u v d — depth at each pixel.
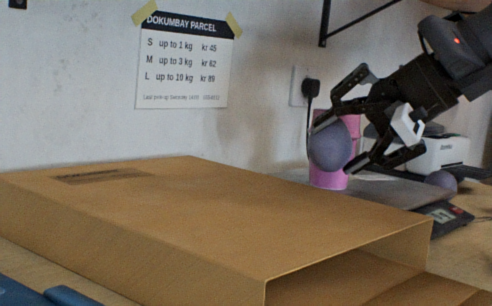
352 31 1.362
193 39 0.981
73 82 0.825
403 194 0.985
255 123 1.151
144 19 0.895
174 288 0.544
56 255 0.647
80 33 0.819
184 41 0.967
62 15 0.793
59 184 0.705
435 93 0.721
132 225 0.580
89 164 0.871
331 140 0.790
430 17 0.684
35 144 0.797
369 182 1.054
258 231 0.604
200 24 0.987
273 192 0.778
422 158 1.232
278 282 0.659
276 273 0.494
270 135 1.195
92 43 0.837
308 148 0.812
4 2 0.729
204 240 0.558
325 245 0.581
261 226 0.622
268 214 0.671
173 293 0.545
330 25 1.288
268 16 1.122
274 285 0.649
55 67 0.799
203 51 1.004
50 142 0.814
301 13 1.200
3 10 0.730
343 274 0.704
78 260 0.625
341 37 1.331
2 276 0.577
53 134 0.816
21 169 0.788
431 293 0.671
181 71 0.974
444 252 0.834
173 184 0.764
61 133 0.825
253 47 1.105
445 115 1.882
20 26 0.751
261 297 0.482
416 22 1.604
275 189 0.796
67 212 0.630
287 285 0.653
